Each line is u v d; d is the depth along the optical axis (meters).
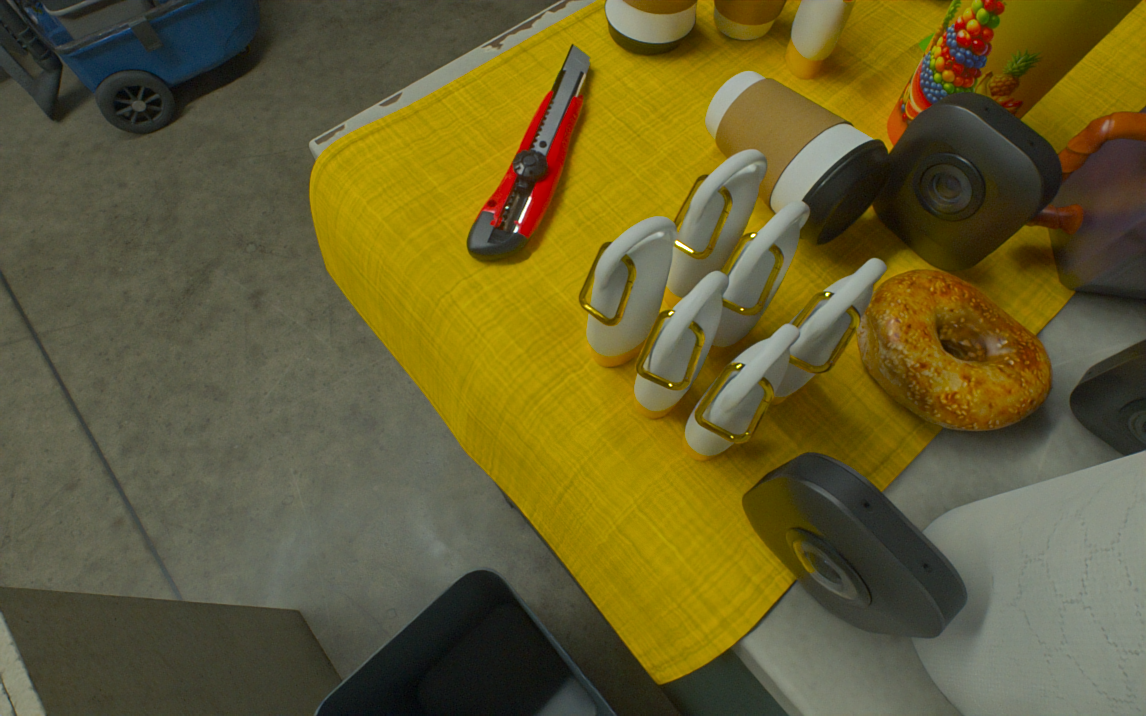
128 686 0.586
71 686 0.523
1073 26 0.296
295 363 1.343
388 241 0.378
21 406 1.296
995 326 0.318
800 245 0.376
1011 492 0.268
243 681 0.783
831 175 0.323
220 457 1.256
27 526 1.196
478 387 0.353
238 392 1.314
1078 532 0.201
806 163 0.332
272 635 0.957
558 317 0.351
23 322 1.378
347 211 0.393
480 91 0.427
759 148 0.351
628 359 0.339
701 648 0.299
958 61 0.340
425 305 0.367
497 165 0.400
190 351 1.352
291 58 1.723
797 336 0.231
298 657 0.988
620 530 0.314
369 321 0.452
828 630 0.289
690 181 0.396
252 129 1.615
